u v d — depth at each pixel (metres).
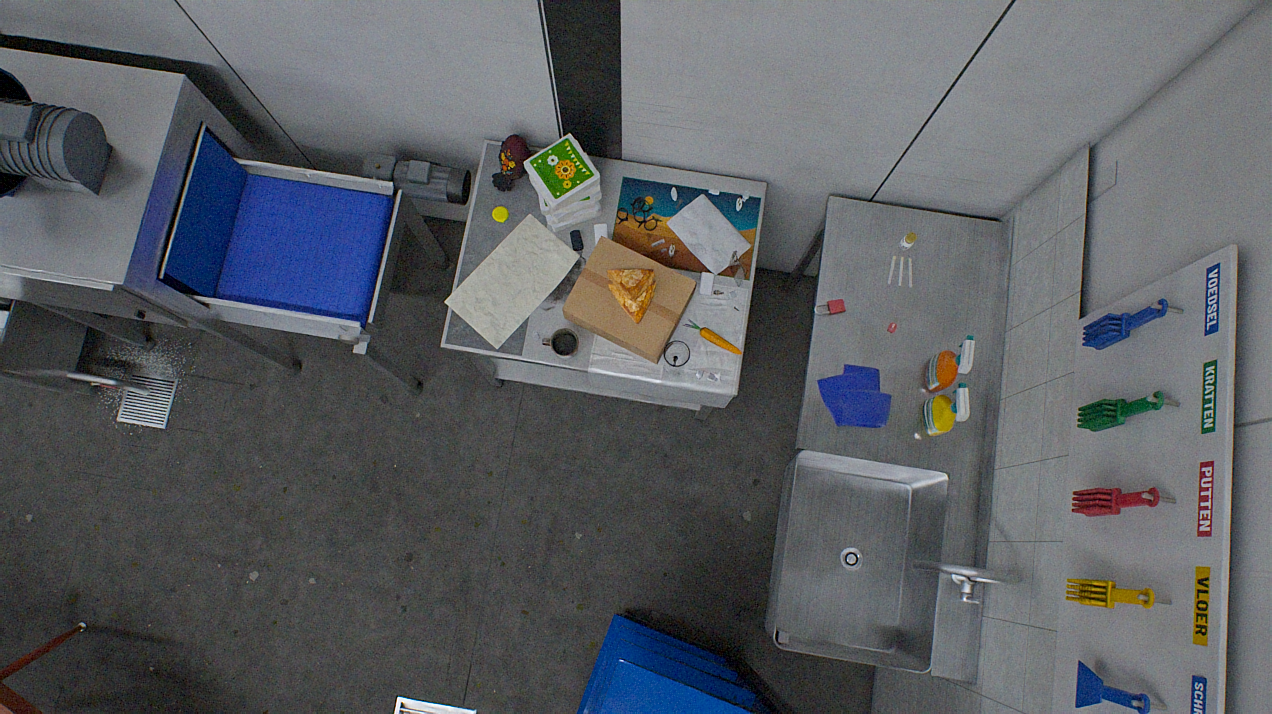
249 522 3.441
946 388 2.620
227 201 2.705
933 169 2.536
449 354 3.572
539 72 2.371
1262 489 1.448
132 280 2.310
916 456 2.580
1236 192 1.642
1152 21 1.759
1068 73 1.977
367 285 2.750
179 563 3.411
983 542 2.476
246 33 2.424
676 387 2.676
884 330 2.657
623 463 3.478
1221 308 1.578
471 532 3.428
